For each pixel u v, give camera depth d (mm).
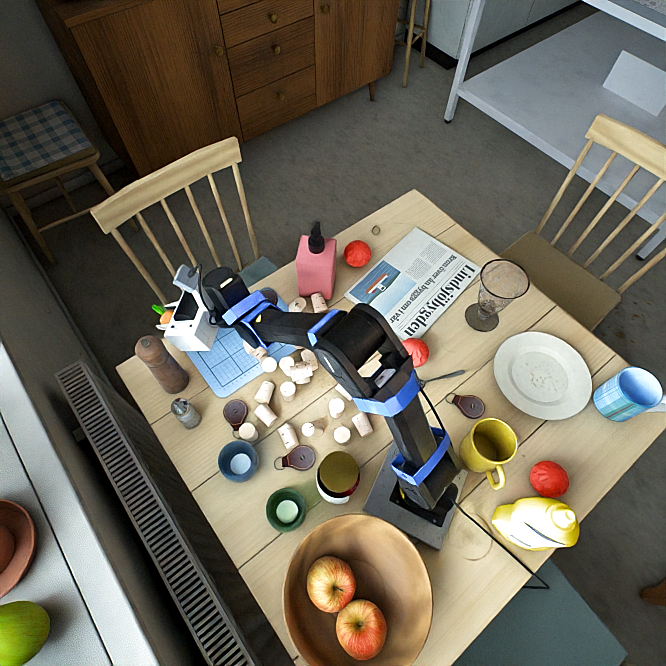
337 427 866
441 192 2221
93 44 1453
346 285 1032
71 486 633
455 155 2358
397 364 574
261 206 2155
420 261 1062
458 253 1084
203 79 1774
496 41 2847
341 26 2010
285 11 1791
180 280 743
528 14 2754
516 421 877
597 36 2529
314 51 2013
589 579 1396
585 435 866
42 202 2133
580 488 817
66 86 1866
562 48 2462
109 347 1767
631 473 1558
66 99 1900
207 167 1134
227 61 1785
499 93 2250
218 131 1988
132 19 1473
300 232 2078
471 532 777
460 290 1022
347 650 639
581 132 2109
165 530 817
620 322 1863
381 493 789
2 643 486
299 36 1911
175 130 1852
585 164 2000
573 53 2440
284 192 2203
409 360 543
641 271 1310
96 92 1621
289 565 680
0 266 1298
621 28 2576
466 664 920
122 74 1572
